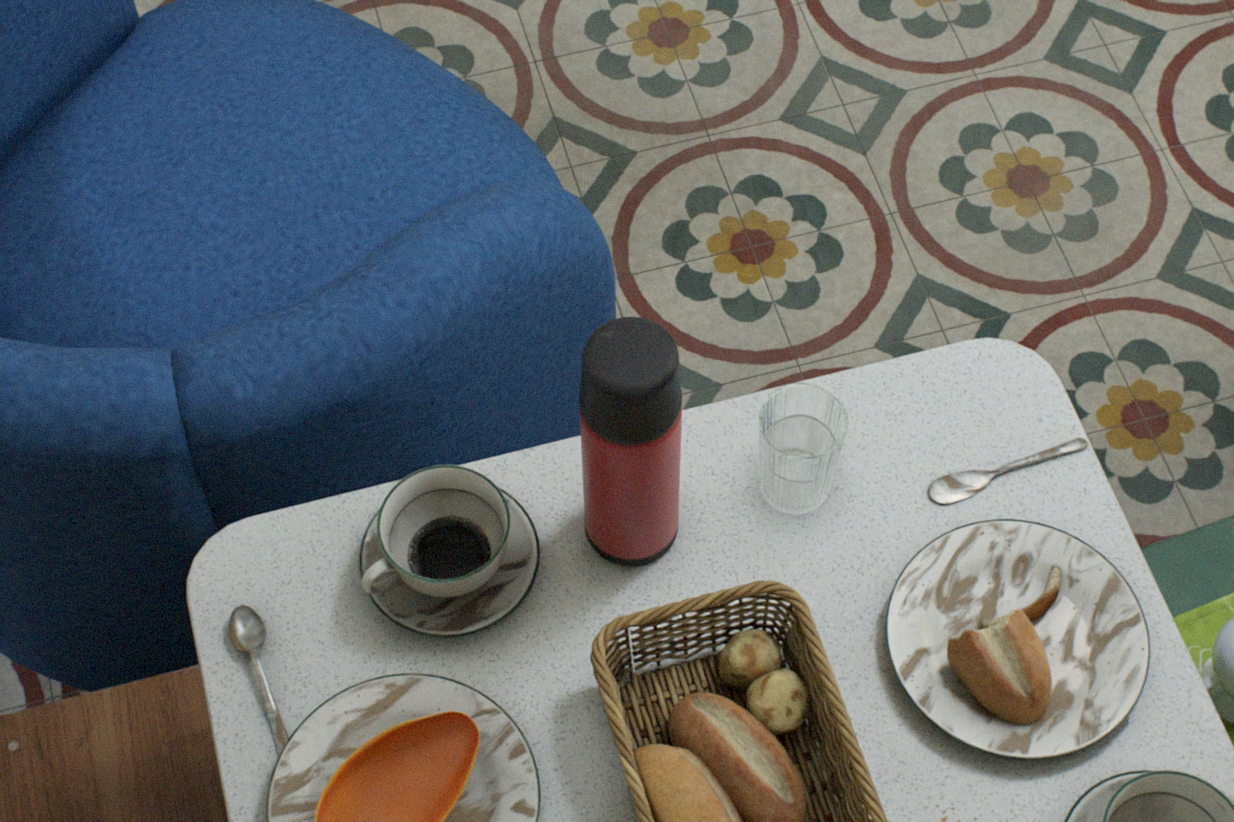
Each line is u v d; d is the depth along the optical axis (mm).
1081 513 1618
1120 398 2550
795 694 1489
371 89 2314
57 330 2147
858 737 1519
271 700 1532
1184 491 2478
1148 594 1579
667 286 2648
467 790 1494
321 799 1440
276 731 1524
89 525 1841
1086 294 2634
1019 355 1698
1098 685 1524
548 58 2857
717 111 2803
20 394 1739
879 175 2741
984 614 1565
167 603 1975
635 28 2885
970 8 2898
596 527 1562
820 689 1489
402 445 1896
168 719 1854
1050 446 1651
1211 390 2555
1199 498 2473
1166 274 2649
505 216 1888
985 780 1500
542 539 1611
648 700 1528
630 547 1565
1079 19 2885
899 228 2693
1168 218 2697
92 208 2218
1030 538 1586
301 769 1493
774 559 1599
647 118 2797
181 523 1852
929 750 1513
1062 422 1663
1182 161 2748
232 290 2157
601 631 1487
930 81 2827
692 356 2590
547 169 2327
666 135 2781
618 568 1596
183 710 1859
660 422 1415
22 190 2248
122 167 2246
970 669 1504
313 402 1778
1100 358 2582
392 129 2278
